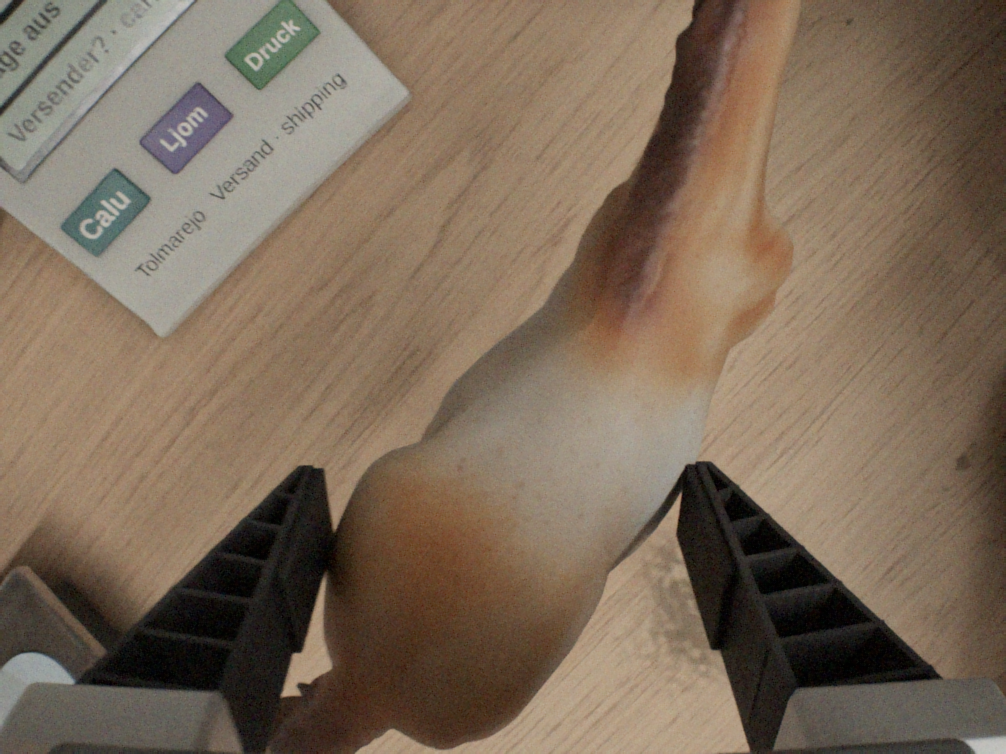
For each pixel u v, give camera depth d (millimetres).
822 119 324
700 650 328
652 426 135
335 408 353
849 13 322
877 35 320
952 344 315
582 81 339
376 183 352
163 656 106
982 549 312
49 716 87
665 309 132
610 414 133
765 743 101
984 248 313
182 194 335
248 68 316
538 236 341
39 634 323
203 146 325
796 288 325
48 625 322
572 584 125
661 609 331
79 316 374
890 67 319
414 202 349
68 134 309
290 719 160
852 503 320
